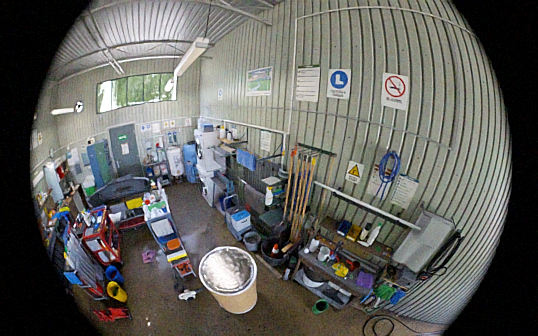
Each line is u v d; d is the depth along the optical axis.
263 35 1.697
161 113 3.432
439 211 0.655
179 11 1.157
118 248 1.350
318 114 1.462
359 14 0.764
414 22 0.405
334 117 1.343
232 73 2.465
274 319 1.189
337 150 1.397
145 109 3.033
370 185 1.192
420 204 0.819
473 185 0.344
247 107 2.329
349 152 1.305
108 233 1.277
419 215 0.823
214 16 1.576
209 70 3.213
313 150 1.609
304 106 1.563
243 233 2.442
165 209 1.773
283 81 1.683
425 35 0.392
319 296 1.389
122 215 1.995
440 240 0.510
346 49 1.027
